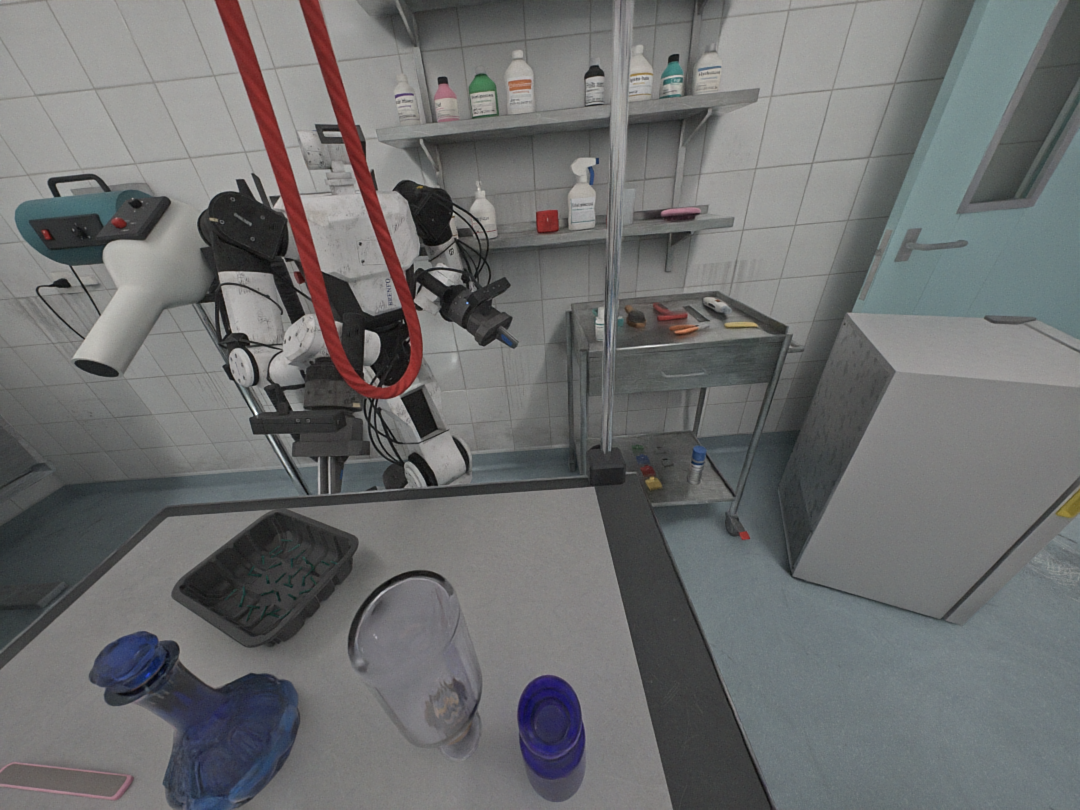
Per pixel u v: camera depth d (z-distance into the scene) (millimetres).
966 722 944
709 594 1288
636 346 1070
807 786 871
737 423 1855
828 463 1160
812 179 1294
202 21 1064
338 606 531
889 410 914
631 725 386
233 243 664
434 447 1044
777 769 899
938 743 915
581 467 1321
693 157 1255
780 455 1876
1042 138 1239
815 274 1468
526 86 1016
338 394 568
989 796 833
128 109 1168
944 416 872
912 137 1233
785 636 1152
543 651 455
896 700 994
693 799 337
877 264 1212
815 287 1496
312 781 370
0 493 1277
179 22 1065
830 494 1106
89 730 424
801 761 908
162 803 365
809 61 1127
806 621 1185
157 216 948
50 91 1142
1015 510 907
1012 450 849
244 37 174
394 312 915
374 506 701
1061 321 1313
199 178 1270
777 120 1204
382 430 1851
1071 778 846
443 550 600
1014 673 1022
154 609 552
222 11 167
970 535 981
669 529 1540
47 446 1877
